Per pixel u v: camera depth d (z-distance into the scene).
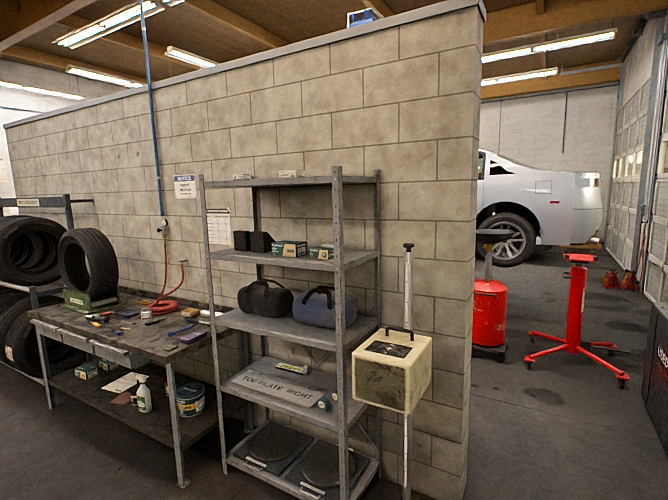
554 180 4.050
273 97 2.280
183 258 2.966
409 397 1.438
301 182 1.722
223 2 6.230
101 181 3.402
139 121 2.985
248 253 2.088
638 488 2.169
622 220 8.178
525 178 4.189
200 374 3.085
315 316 1.956
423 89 1.817
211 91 2.535
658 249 5.403
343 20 7.009
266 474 2.194
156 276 3.191
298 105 2.197
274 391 2.158
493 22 6.825
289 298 2.186
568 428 2.717
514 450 2.506
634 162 7.299
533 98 11.114
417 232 1.943
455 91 1.744
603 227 10.722
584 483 2.215
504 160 4.313
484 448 2.532
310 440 2.450
